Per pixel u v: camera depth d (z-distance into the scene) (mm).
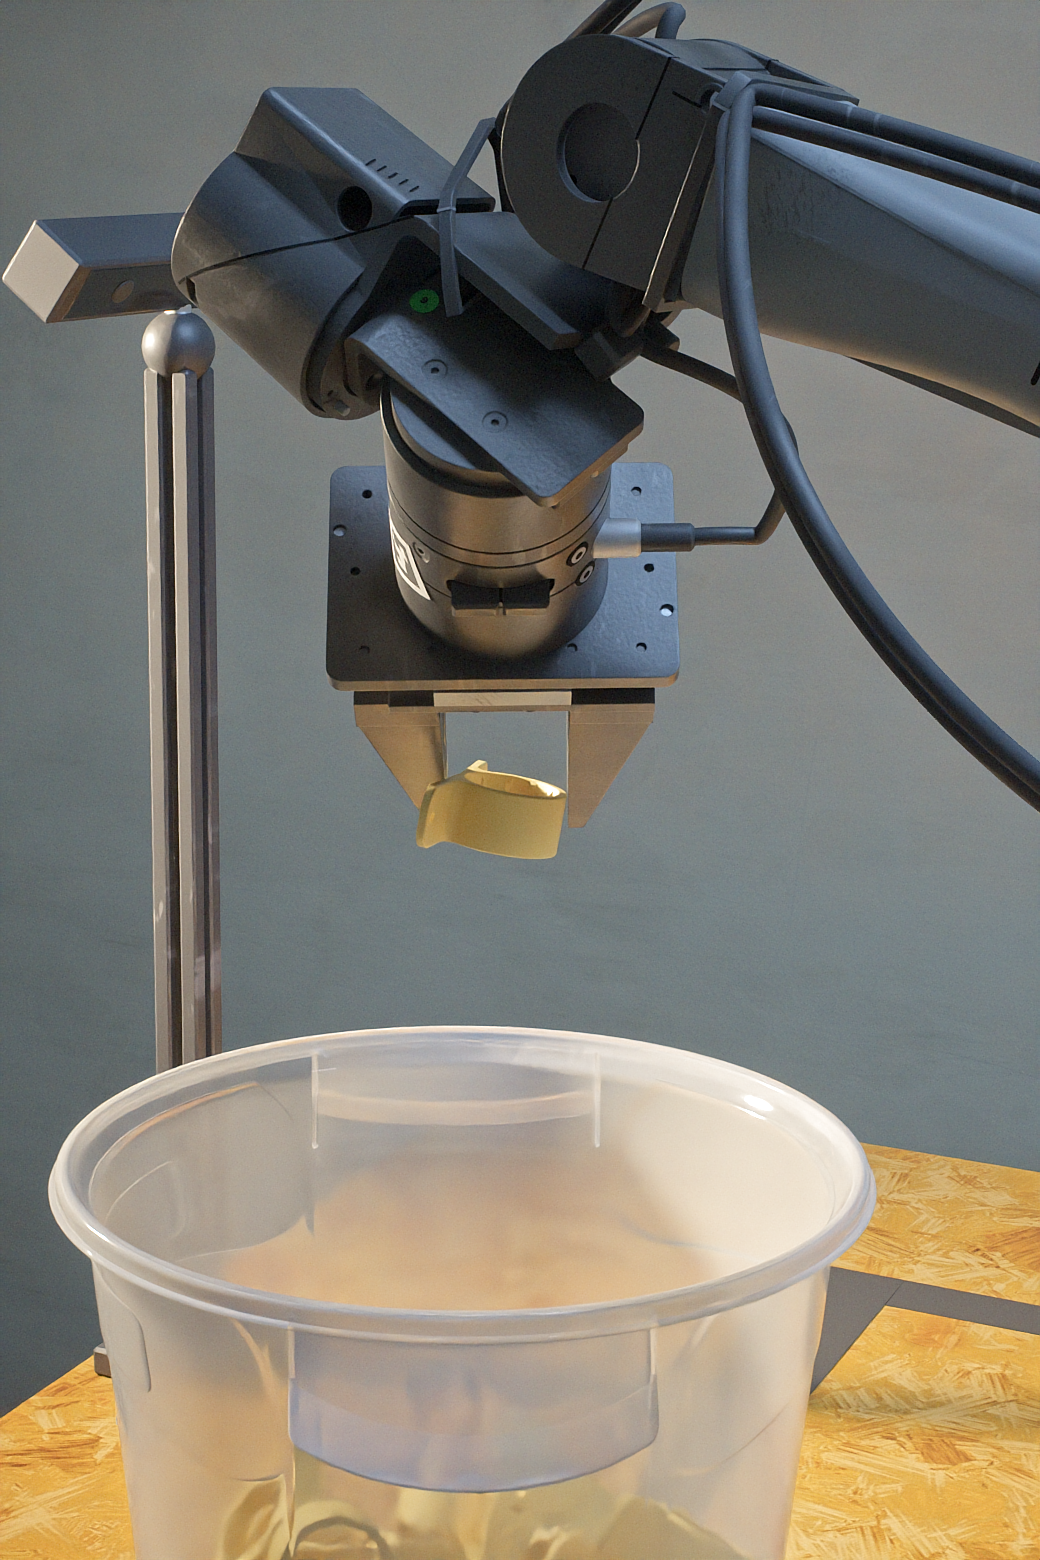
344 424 1945
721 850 1879
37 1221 2202
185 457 1100
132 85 1968
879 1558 1040
